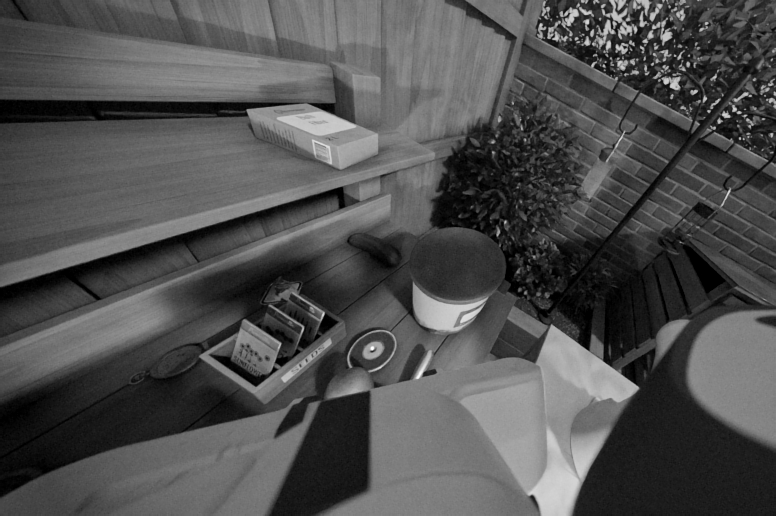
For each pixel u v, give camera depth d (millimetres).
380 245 581
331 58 459
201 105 344
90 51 232
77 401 285
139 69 260
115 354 315
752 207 1104
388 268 588
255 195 271
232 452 85
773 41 1281
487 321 589
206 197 246
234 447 87
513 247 1266
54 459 255
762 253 1183
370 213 617
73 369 288
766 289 929
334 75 432
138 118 307
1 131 215
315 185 322
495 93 1137
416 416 57
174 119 306
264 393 329
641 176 1199
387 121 661
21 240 169
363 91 451
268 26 363
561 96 1145
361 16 471
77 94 237
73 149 229
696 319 52
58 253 173
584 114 1151
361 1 458
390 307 519
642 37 1134
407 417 55
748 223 1142
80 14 245
